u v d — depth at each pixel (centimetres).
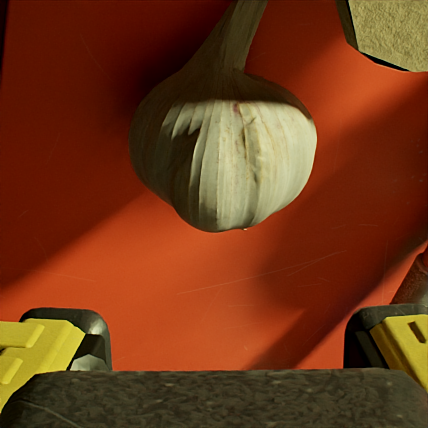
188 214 26.6
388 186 37.8
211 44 27.8
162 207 34.6
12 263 34.3
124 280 37.1
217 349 43.0
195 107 26.8
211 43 27.8
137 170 28.8
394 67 26.0
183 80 27.7
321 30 30.5
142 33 28.4
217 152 25.9
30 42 27.3
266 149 26.1
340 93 33.0
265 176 26.1
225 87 27.0
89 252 35.2
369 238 40.1
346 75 32.4
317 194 36.8
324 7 29.8
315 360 46.6
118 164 32.2
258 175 26.1
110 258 35.8
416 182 38.2
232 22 27.3
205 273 38.4
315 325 44.0
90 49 28.2
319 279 41.3
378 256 41.4
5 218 32.5
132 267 36.6
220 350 43.1
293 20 29.8
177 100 27.1
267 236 37.8
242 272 39.1
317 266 40.5
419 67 26.0
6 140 29.8
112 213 34.0
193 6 28.2
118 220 34.4
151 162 27.3
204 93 26.9
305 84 32.1
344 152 35.4
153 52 29.1
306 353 45.8
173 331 40.8
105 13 27.4
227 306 40.6
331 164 35.7
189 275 38.1
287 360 45.7
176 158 26.4
